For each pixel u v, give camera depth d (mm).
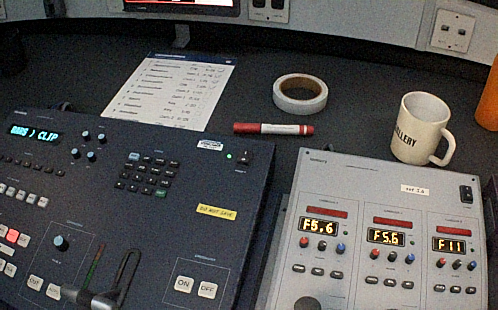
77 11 866
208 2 711
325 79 794
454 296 398
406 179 511
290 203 493
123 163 540
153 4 736
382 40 758
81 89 776
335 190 503
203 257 446
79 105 730
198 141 564
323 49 879
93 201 498
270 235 521
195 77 796
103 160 545
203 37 928
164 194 500
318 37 861
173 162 535
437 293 403
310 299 358
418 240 450
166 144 562
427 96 601
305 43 879
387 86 780
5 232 460
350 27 757
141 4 740
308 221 474
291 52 874
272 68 823
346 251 446
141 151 554
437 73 843
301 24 778
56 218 480
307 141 656
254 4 762
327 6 738
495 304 423
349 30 762
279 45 898
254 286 464
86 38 952
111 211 488
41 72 837
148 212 487
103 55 879
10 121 608
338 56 881
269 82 784
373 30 748
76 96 758
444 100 750
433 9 680
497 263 471
